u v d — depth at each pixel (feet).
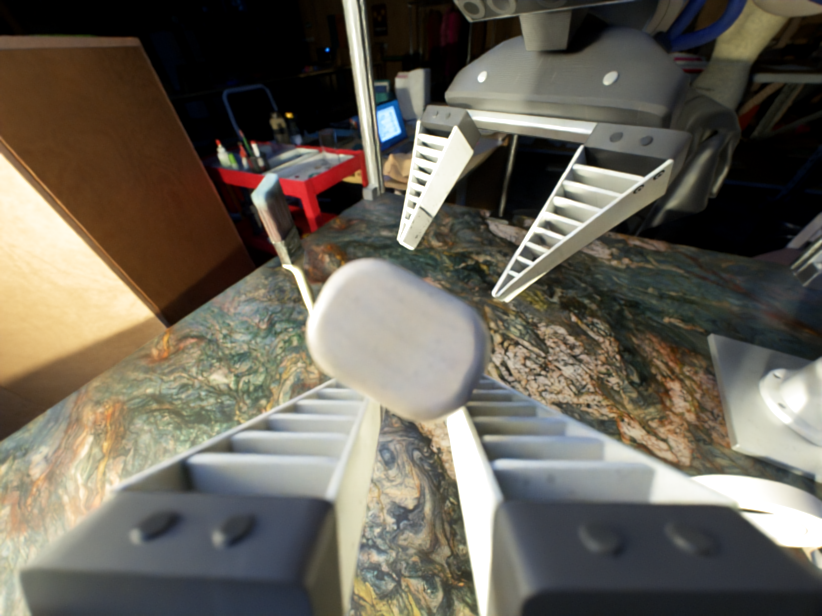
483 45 22.235
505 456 0.198
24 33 16.240
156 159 2.633
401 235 0.671
